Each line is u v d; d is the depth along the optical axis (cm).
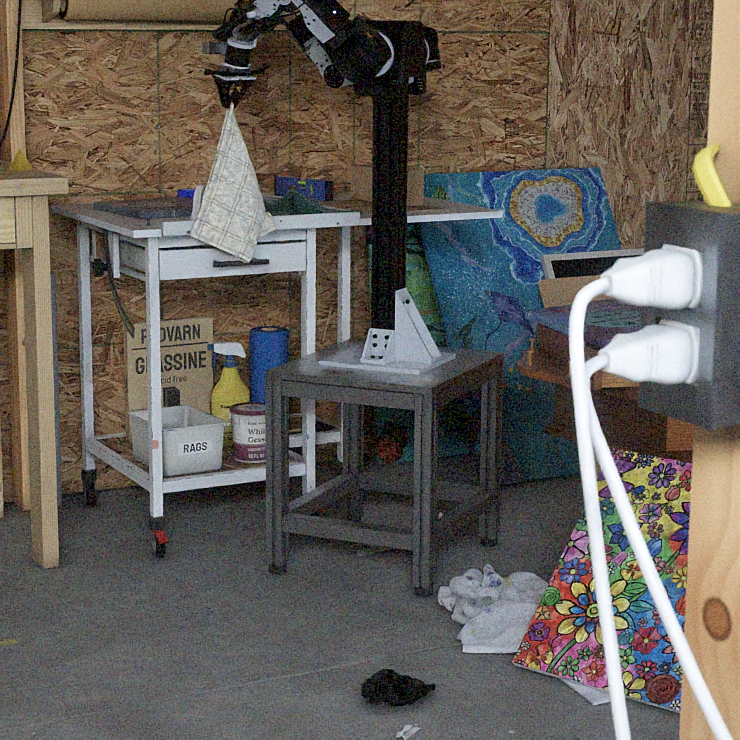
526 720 309.7
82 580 384.9
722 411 84.5
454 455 497.8
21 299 427.7
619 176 519.2
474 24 485.6
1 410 439.8
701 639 94.0
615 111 514.2
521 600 357.9
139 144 444.5
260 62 456.5
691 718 95.4
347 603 371.1
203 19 435.9
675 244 85.4
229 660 337.6
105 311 448.4
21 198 374.2
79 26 429.3
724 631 92.2
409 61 373.9
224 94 380.0
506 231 491.0
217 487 462.1
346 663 336.5
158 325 392.2
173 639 348.8
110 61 436.7
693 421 85.4
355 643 347.3
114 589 379.0
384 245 385.0
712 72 89.0
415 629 355.6
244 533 421.0
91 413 439.7
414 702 316.9
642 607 327.3
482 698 319.6
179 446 405.4
